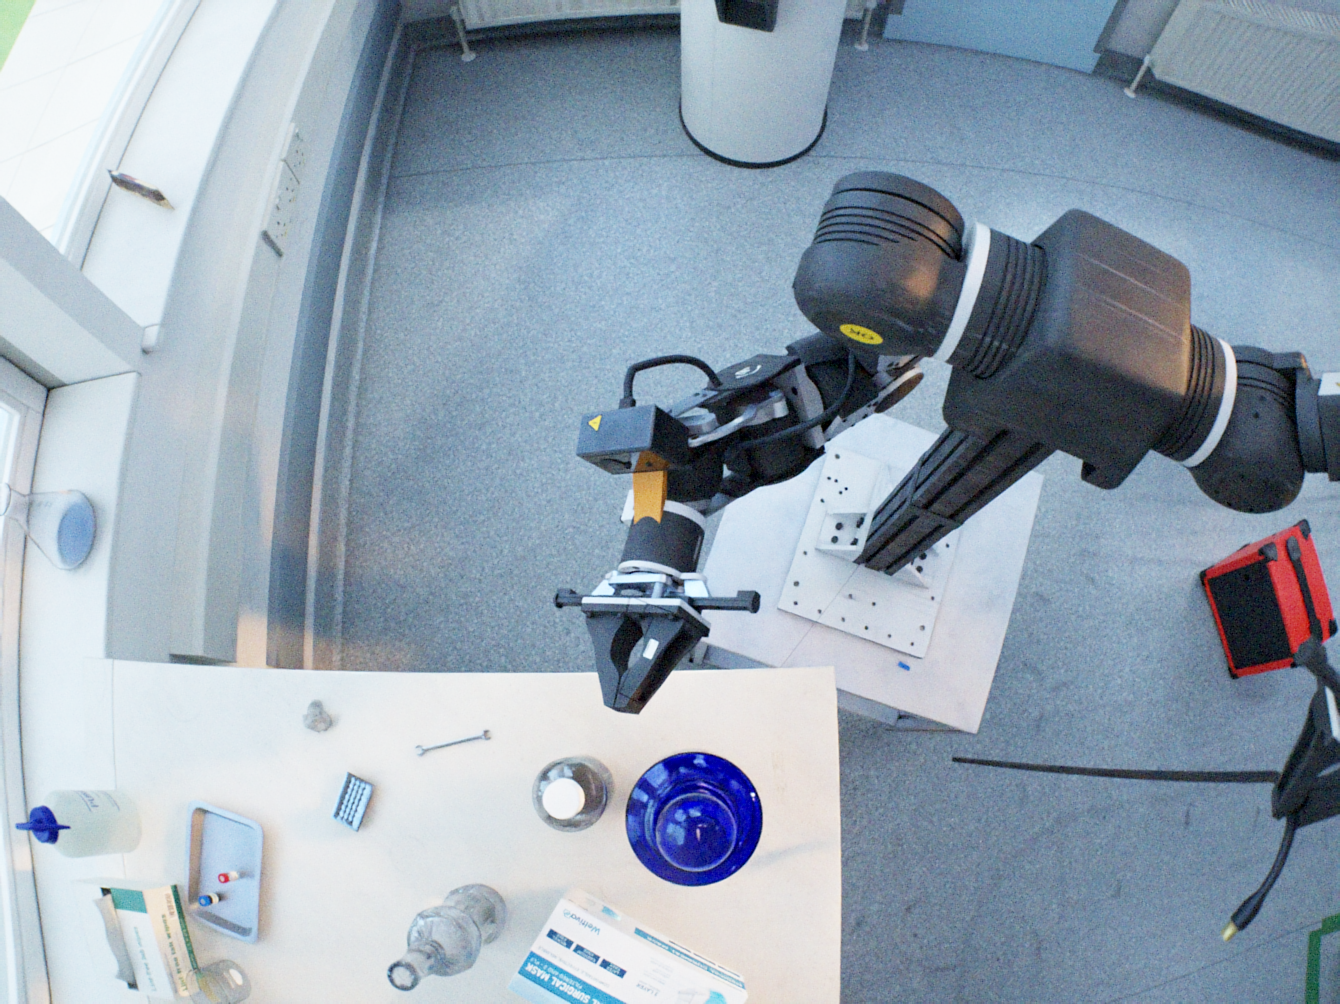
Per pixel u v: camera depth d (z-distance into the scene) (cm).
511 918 72.9
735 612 118.8
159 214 99.6
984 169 189.0
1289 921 144.2
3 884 72.8
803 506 121.9
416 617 166.9
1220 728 157.5
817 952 71.7
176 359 105.2
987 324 49.3
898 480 120.7
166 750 76.4
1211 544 167.0
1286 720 156.7
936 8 184.3
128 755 76.3
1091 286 45.4
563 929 66.2
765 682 77.5
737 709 77.0
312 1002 70.5
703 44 154.2
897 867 154.2
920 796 157.3
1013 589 118.6
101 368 91.8
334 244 159.0
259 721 77.2
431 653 165.3
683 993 64.7
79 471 91.0
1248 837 150.9
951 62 197.8
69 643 85.9
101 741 76.5
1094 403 47.9
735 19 139.0
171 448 105.0
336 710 77.4
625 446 58.5
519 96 195.8
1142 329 44.8
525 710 77.3
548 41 200.4
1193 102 198.6
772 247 183.9
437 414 176.4
